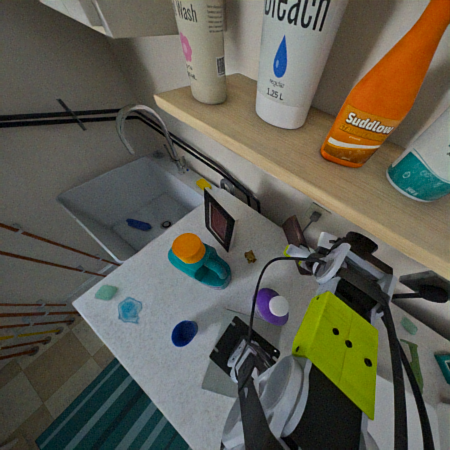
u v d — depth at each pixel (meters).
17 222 0.695
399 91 0.162
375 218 0.197
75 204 0.782
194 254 0.277
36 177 0.665
